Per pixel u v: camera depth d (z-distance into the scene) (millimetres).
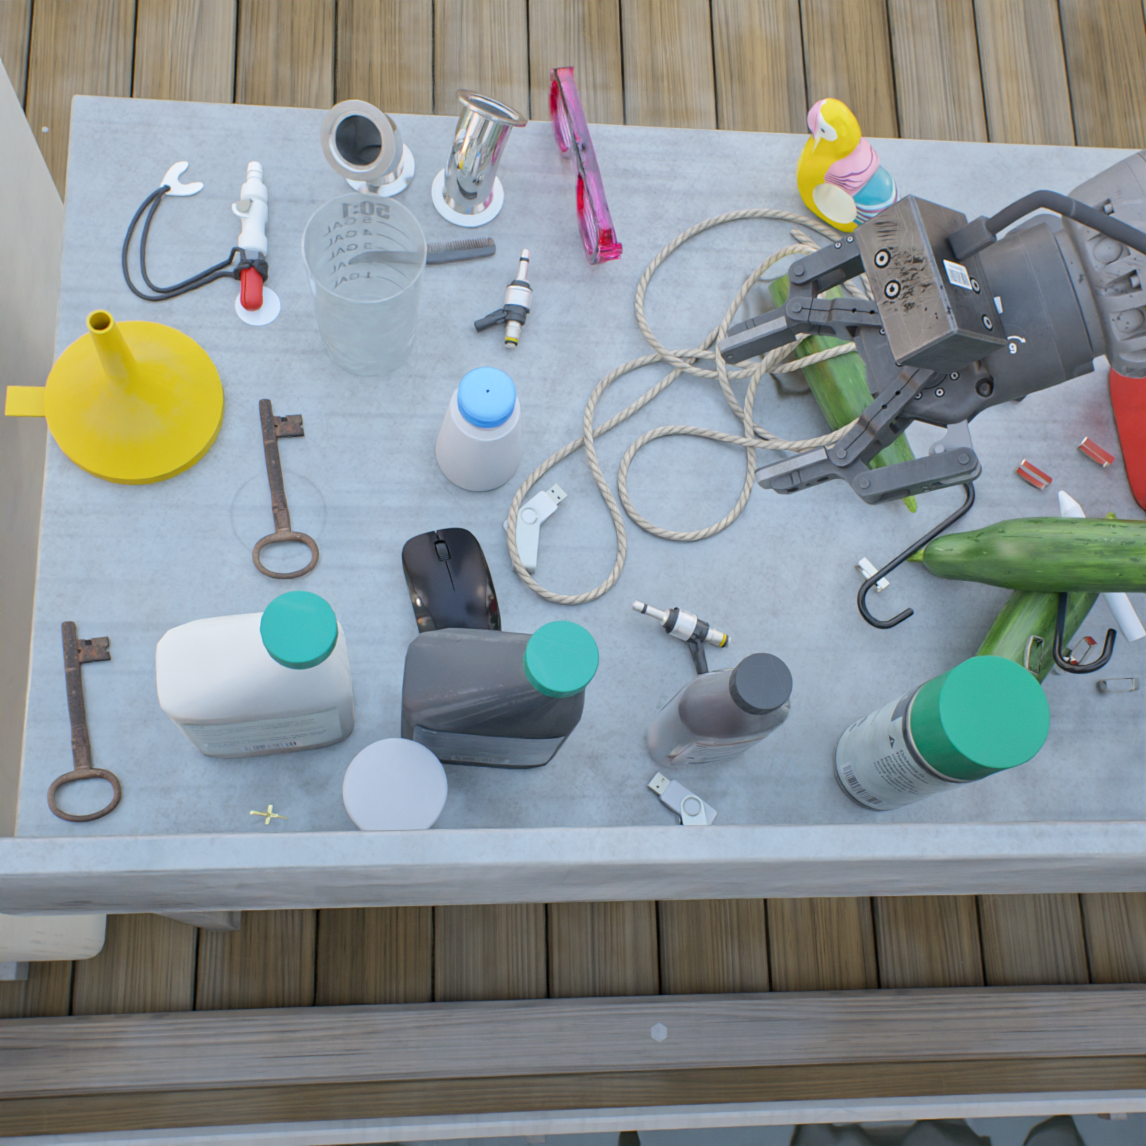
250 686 779
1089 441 1076
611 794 966
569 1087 1752
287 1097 1707
